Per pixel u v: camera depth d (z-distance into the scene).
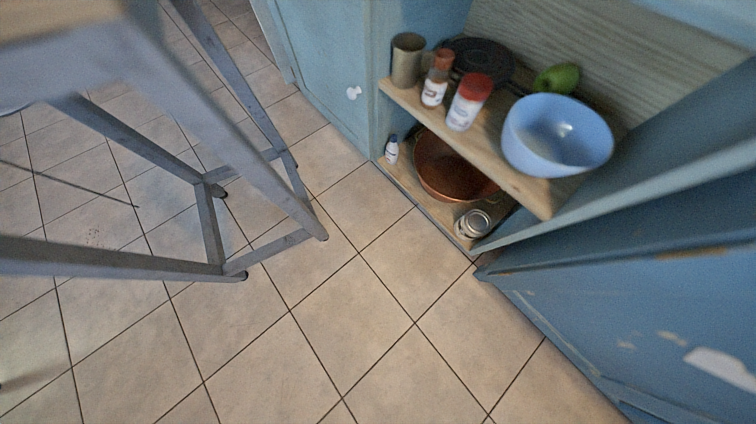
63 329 0.663
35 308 0.686
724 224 0.206
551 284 0.405
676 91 0.360
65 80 0.152
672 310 0.267
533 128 0.410
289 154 0.775
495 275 0.559
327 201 0.837
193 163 0.914
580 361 0.491
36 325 0.666
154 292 0.704
